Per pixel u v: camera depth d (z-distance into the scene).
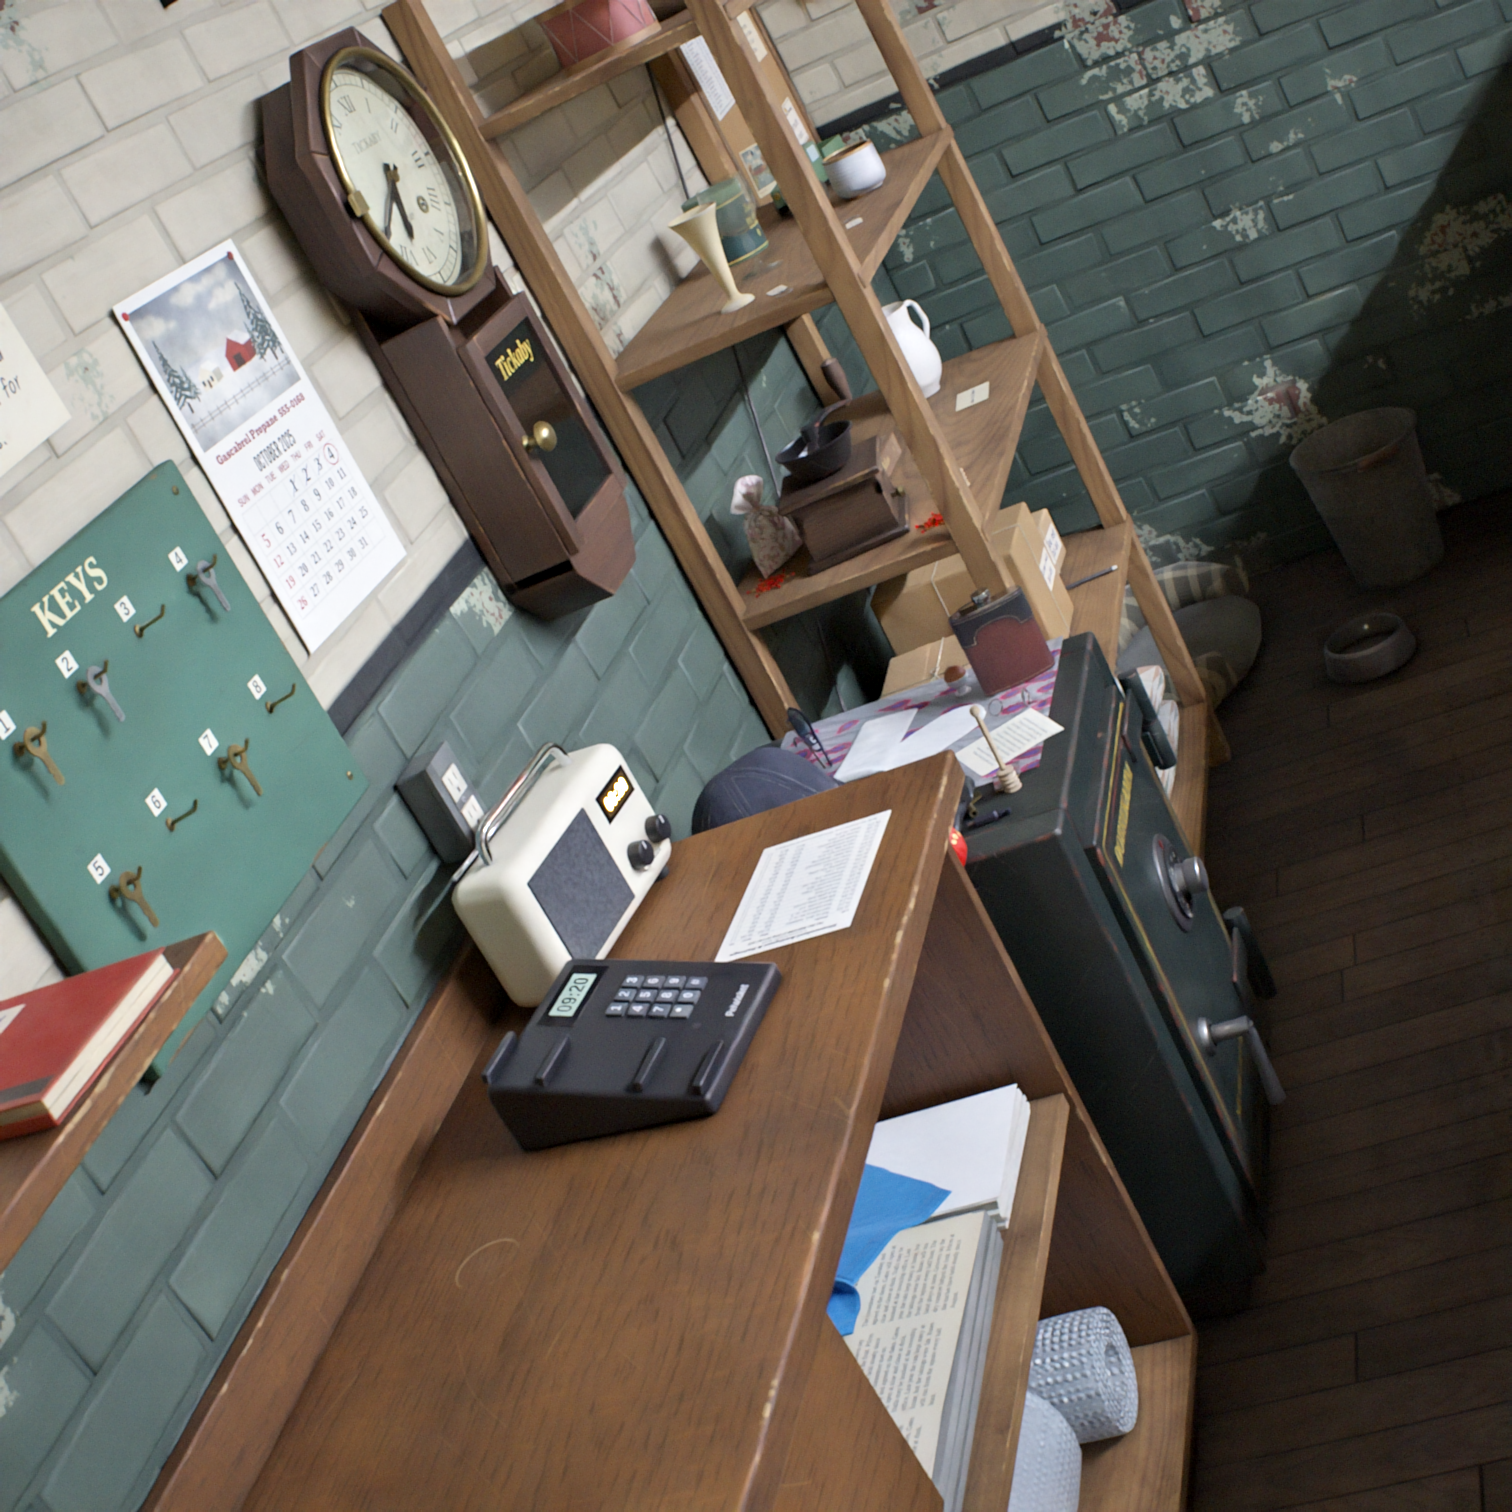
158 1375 1.503
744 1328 1.421
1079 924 2.251
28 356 1.715
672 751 2.632
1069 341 4.228
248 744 1.812
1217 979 2.595
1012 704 2.526
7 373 1.684
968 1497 1.765
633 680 2.599
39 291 1.766
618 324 2.900
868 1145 1.601
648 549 2.755
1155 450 4.308
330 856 1.912
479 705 2.243
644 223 3.116
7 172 1.762
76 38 1.916
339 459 2.122
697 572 2.819
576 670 2.469
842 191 3.057
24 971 1.513
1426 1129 2.645
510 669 2.328
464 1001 1.995
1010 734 2.454
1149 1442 2.251
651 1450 1.350
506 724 2.283
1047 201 4.092
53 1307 1.432
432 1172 1.828
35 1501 1.356
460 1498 1.397
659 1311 1.486
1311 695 3.819
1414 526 3.971
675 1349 1.437
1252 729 3.816
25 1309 1.408
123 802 1.638
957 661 3.019
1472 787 3.288
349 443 2.161
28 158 1.795
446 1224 1.737
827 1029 1.723
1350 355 4.114
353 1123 1.823
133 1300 1.506
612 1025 1.791
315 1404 1.585
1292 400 4.188
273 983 1.778
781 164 2.513
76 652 1.639
